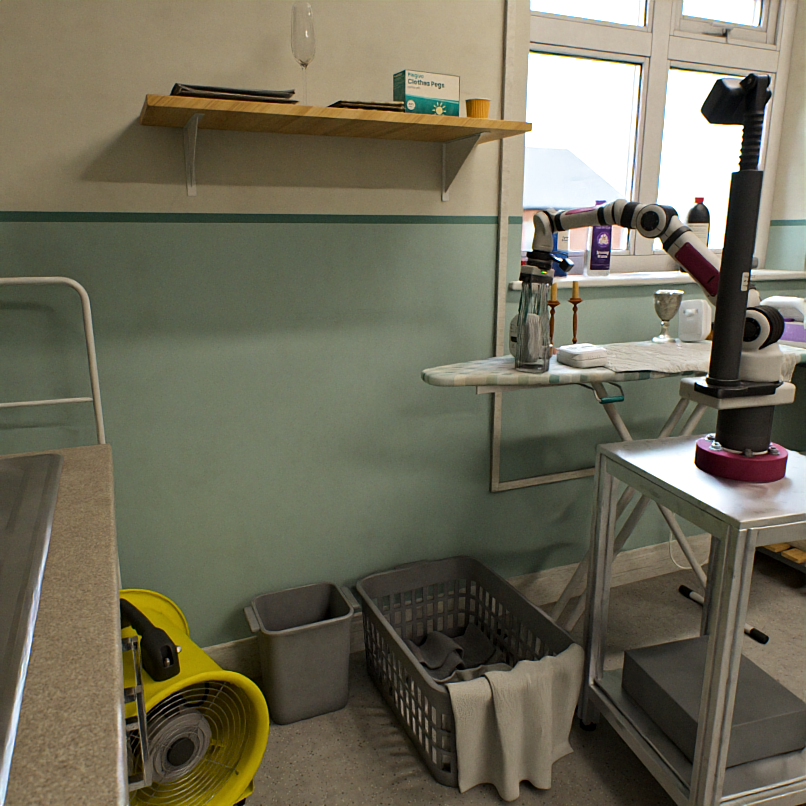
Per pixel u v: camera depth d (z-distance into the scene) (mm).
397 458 1953
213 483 1754
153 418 1658
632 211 1445
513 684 1456
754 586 2398
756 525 1147
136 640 752
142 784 691
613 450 1506
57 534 732
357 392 1858
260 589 1874
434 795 1509
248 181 1623
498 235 1914
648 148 2252
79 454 997
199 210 1594
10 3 1367
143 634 1319
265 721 1402
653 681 1509
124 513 1682
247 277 1672
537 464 2160
